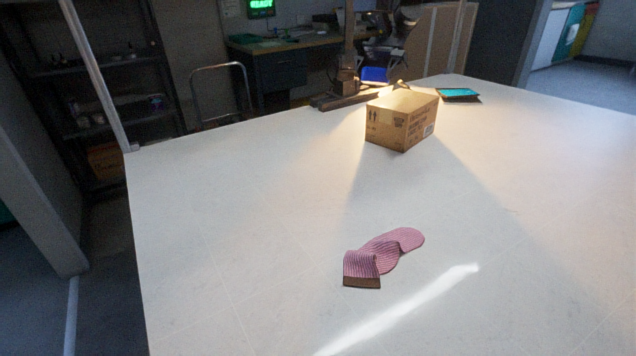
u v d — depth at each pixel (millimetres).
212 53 2794
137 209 841
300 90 3438
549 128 1143
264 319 547
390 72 713
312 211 797
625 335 491
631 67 4668
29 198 1438
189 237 736
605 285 570
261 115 2603
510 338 497
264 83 2469
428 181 886
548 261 624
